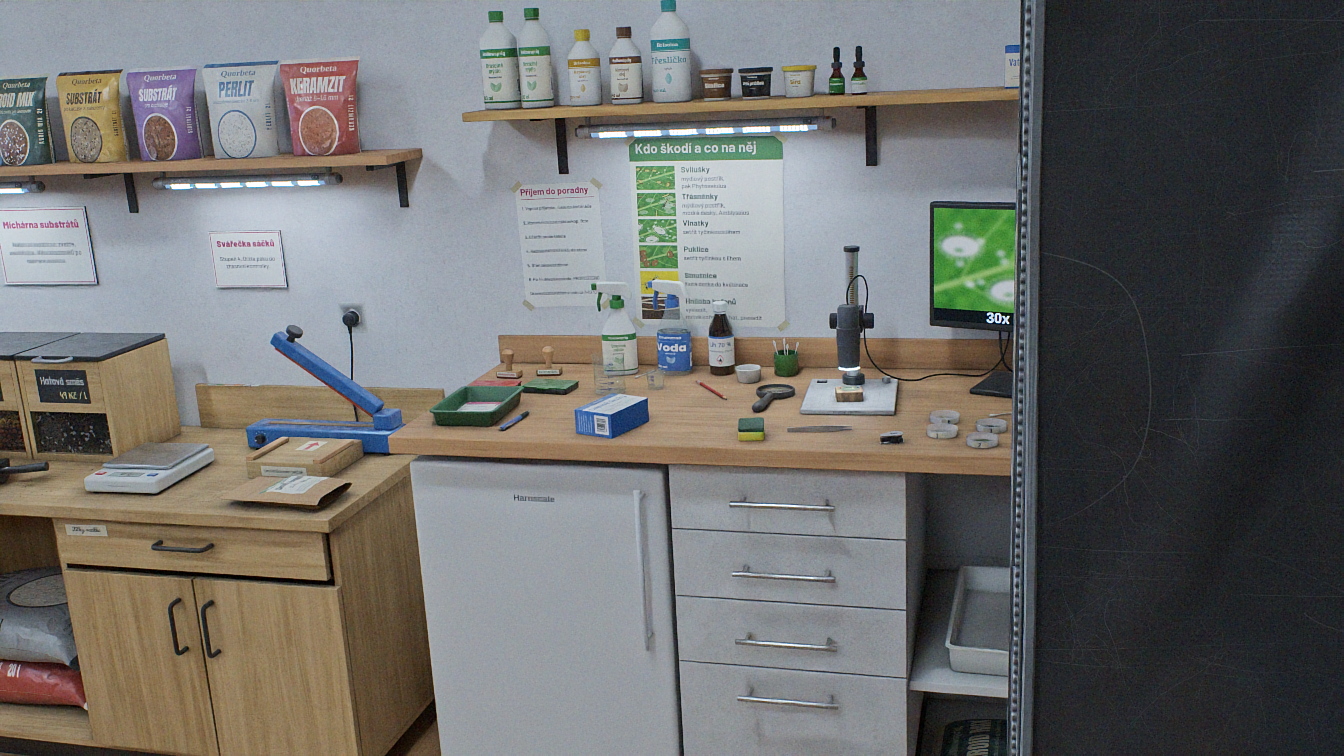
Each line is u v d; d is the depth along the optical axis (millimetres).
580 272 3026
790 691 2516
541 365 3080
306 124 2960
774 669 2513
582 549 2556
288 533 2714
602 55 2878
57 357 3080
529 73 2781
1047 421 611
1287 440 595
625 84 2743
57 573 3421
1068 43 565
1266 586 613
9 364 3131
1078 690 643
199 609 2830
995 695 2430
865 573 2410
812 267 2878
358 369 3255
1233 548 612
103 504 2827
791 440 2399
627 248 2981
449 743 2766
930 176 2758
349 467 2994
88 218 3351
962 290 2678
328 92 2949
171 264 3321
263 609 2784
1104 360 598
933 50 2689
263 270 3245
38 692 3178
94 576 2885
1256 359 588
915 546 2602
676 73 2716
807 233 2861
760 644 2458
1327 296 574
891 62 2718
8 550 3694
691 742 2605
